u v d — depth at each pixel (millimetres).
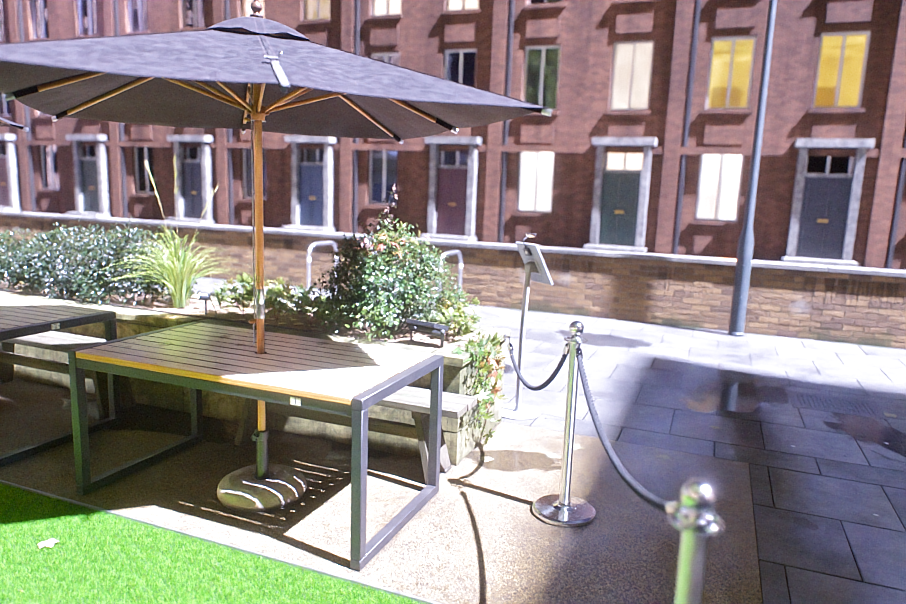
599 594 2672
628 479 2004
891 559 3025
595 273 8754
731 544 3103
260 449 3371
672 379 5930
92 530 3032
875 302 7615
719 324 8278
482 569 2818
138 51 2294
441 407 3445
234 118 3892
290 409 4008
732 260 8095
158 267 4822
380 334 4301
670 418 4865
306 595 2606
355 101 3793
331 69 2565
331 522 3166
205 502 3316
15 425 4242
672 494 3607
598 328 8117
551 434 4445
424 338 4233
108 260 5018
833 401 5435
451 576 2758
